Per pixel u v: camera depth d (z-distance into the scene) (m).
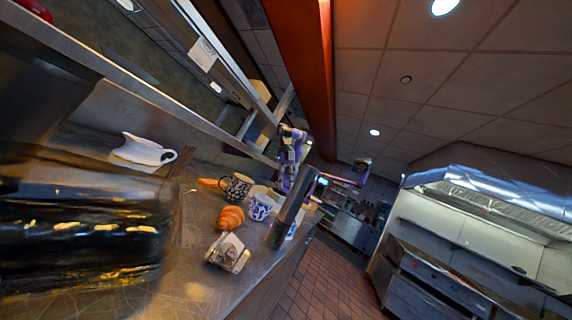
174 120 0.663
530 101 1.092
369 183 4.762
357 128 2.667
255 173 1.403
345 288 1.930
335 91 2.047
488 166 1.597
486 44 0.936
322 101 2.059
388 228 2.639
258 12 1.819
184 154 0.419
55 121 0.211
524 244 2.038
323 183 4.767
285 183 0.775
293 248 0.415
